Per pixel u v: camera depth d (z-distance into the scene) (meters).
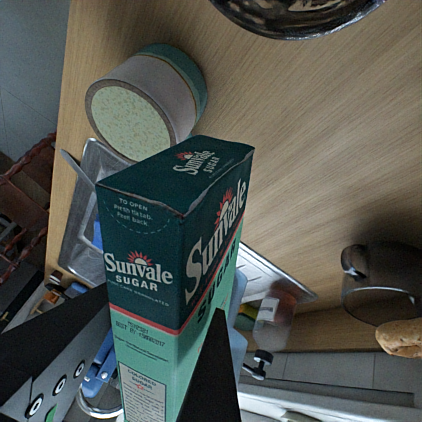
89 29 0.306
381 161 0.295
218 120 0.333
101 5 0.281
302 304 0.597
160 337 0.132
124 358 0.153
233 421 0.101
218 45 0.269
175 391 0.150
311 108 0.281
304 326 0.595
